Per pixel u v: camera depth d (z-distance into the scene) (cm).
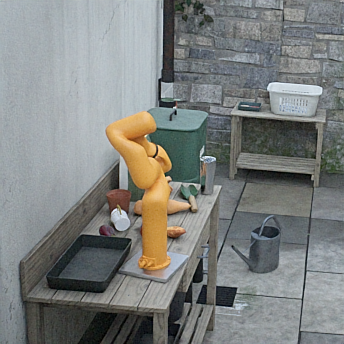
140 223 296.2
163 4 384.3
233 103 605.2
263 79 597.8
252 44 589.0
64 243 265.3
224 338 360.3
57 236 257.3
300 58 591.5
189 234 289.7
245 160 592.4
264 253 426.8
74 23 262.3
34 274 238.7
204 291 403.3
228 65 595.4
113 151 326.5
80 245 269.1
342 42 586.0
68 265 255.7
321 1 576.0
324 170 621.6
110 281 246.7
